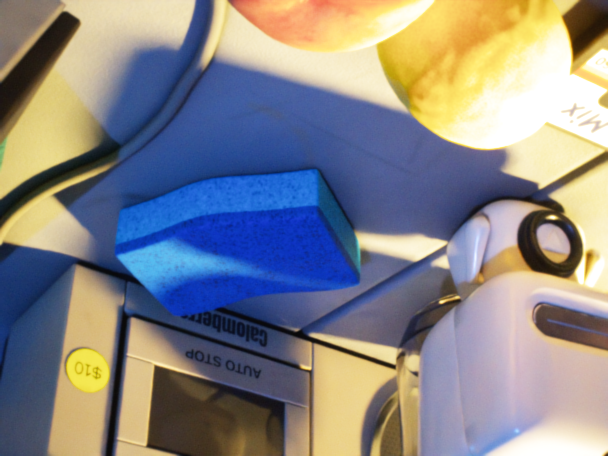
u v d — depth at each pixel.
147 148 0.447
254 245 0.461
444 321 0.446
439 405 0.433
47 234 0.505
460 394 0.420
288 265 0.476
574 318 0.420
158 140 0.442
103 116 0.429
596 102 0.404
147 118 0.430
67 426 0.475
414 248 0.514
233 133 0.438
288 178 0.456
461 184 0.468
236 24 0.384
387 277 0.537
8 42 0.078
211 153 0.450
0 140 0.084
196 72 0.397
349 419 0.579
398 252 0.517
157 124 0.424
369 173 0.461
